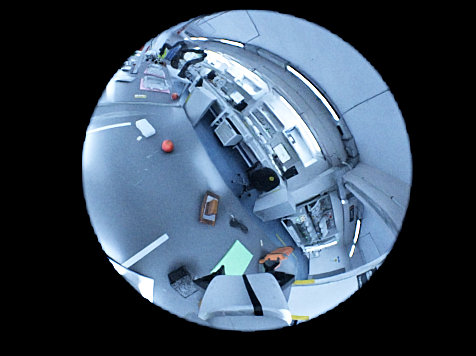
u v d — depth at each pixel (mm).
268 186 1444
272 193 1949
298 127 1857
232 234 401
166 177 295
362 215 1250
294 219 2271
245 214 557
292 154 2391
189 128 532
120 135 123
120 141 125
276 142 2477
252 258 376
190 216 302
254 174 1468
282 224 2639
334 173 1760
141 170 205
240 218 507
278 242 1933
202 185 432
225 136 2105
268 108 2162
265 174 1363
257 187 1535
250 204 1966
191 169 422
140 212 148
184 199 321
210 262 230
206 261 222
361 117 602
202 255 231
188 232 256
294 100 1786
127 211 106
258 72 1853
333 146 1725
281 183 1973
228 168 2028
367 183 726
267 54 1134
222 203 472
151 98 290
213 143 2040
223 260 265
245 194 2020
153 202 207
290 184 2727
